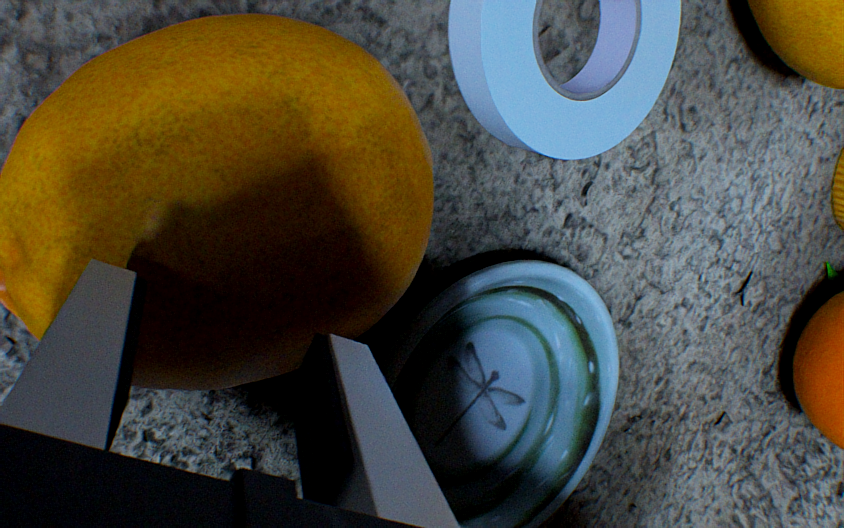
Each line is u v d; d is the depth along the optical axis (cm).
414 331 24.1
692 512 38.4
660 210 31.9
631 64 27.0
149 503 5.6
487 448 29.0
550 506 29.3
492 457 29.2
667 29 27.4
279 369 17.9
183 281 15.3
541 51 26.6
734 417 38.2
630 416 34.1
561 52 27.3
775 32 28.6
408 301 26.7
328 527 6.2
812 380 35.9
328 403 12.4
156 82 15.5
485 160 26.8
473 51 24.1
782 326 38.5
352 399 12.5
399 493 10.7
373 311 18.0
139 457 23.2
